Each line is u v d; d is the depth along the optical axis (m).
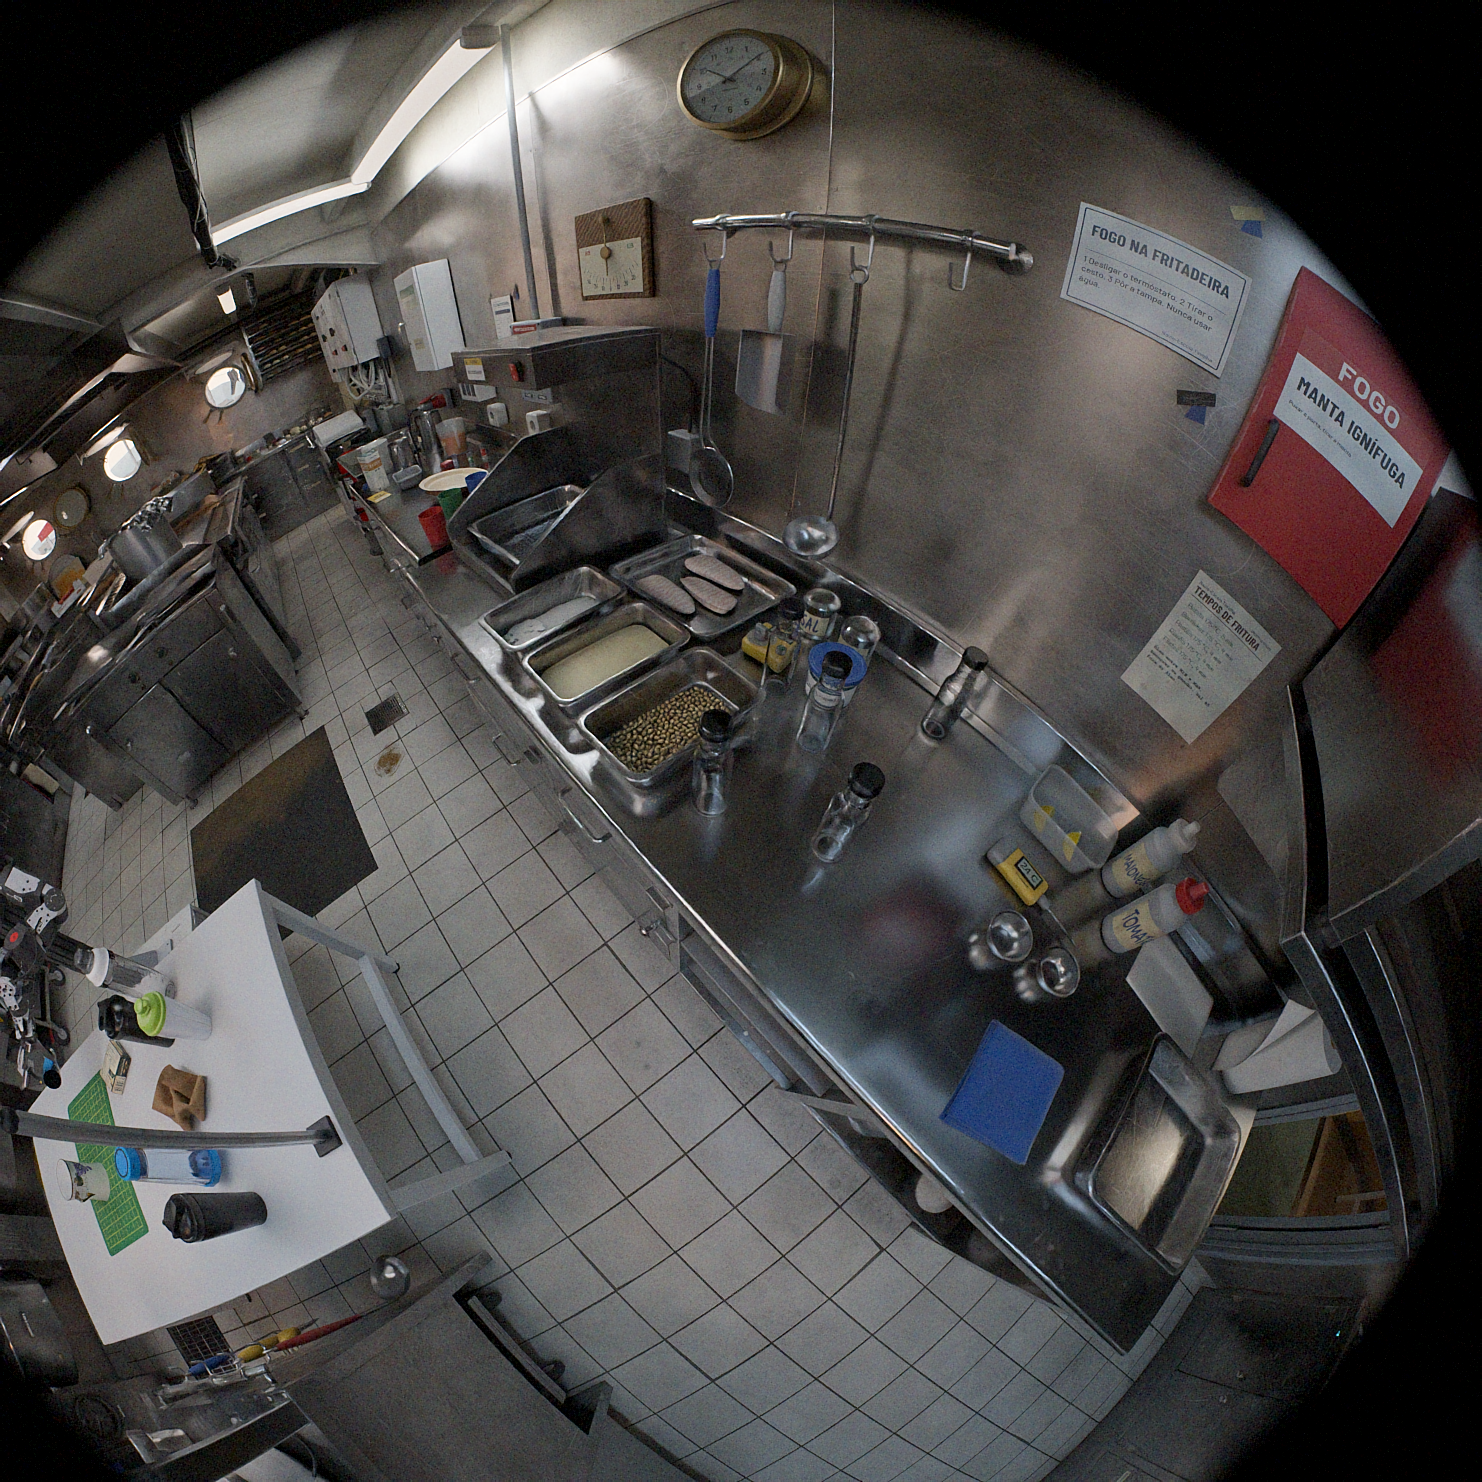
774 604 0.860
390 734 1.950
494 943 1.494
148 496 2.239
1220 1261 0.500
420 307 0.967
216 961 0.749
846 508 0.726
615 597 0.836
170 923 1.014
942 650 0.738
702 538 0.995
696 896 0.623
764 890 0.625
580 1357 0.841
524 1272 0.984
